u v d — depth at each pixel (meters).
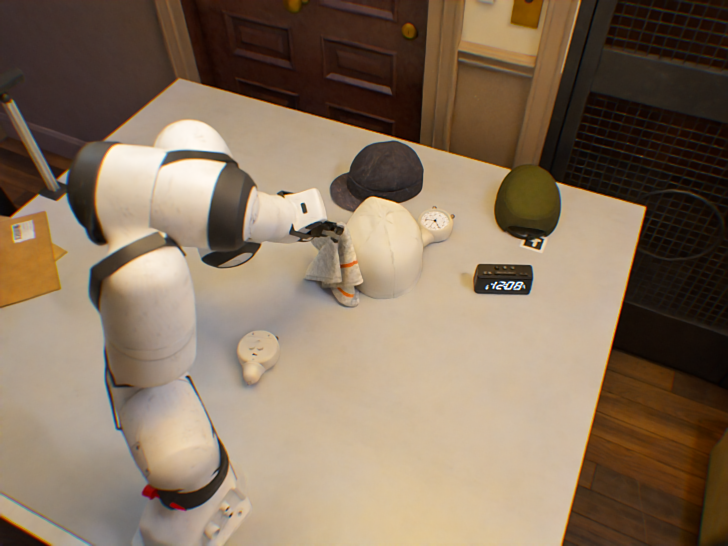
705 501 1.828
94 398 1.259
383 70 1.889
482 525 1.084
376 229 1.352
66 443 1.195
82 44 2.339
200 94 1.984
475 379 1.279
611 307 1.398
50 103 2.728
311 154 1.775
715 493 1.773
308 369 1.299
